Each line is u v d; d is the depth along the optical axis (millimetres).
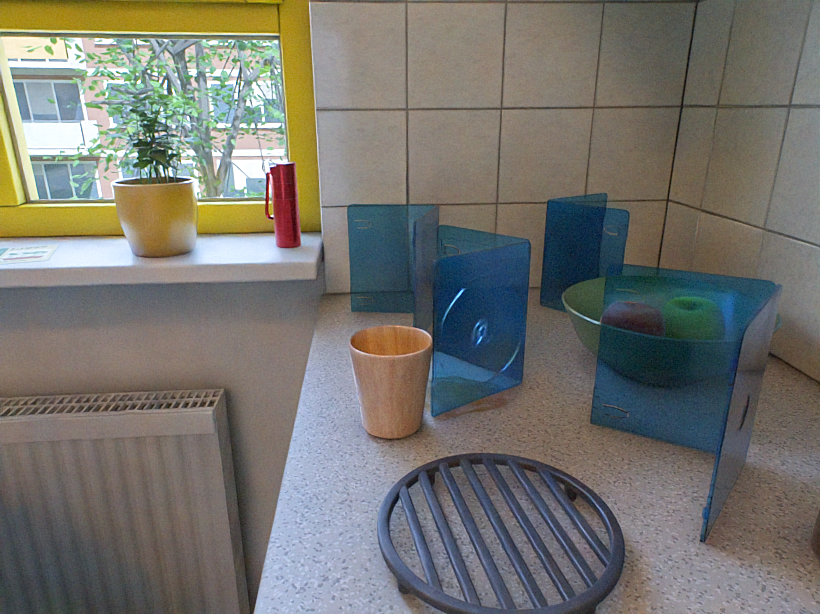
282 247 962
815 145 684
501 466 535
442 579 410
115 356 1036
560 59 923
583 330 676
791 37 718
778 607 388
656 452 556
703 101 900
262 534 1183
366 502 488
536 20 902
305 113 1013
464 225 998
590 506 483
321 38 888
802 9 700
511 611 362
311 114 1014
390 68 909
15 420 948
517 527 459
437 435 586
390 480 516
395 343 613
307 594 398
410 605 389
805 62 696
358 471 529
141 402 991
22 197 1040
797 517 471
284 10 959
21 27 937
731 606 389
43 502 1003
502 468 533
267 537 1186
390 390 549
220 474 1015
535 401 651
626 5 905
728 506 483
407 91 924
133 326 1021
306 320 1041
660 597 395
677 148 976
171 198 879
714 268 882
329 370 730
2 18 932
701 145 908
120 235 1060
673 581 408
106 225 1050
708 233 895
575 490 481
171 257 908
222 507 1037
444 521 440
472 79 923
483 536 450
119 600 1078
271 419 1100
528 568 396
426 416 621
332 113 924
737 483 512
